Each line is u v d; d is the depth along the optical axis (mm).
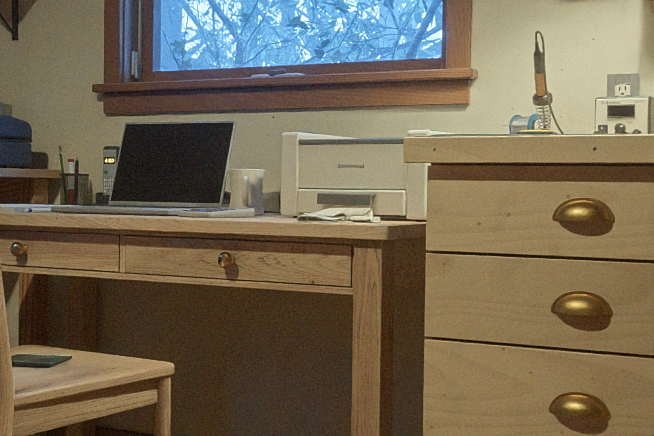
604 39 2393
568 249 1758
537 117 2167
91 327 3045
